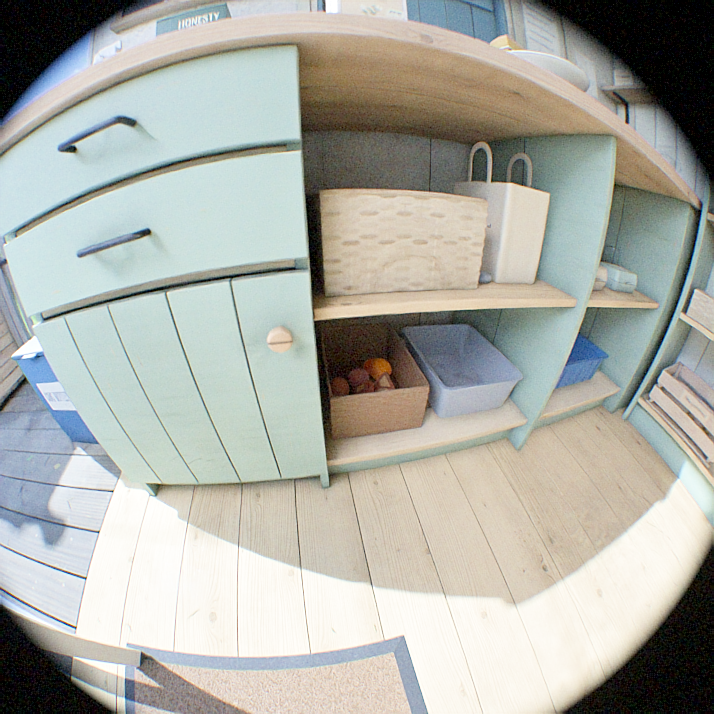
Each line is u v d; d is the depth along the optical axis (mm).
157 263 307
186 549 514
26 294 267
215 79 193
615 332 748
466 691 242
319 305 418
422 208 383
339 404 606
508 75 204
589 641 236
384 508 624
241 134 241
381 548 537
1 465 575
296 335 402
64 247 255
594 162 314
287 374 438
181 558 493
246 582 466
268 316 379
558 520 514
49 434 769
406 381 762
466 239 421
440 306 435
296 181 285
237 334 386
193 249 308
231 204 287
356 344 915
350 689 277
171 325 359
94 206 241
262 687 272
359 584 469
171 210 275
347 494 663
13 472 570
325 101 400
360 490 671
